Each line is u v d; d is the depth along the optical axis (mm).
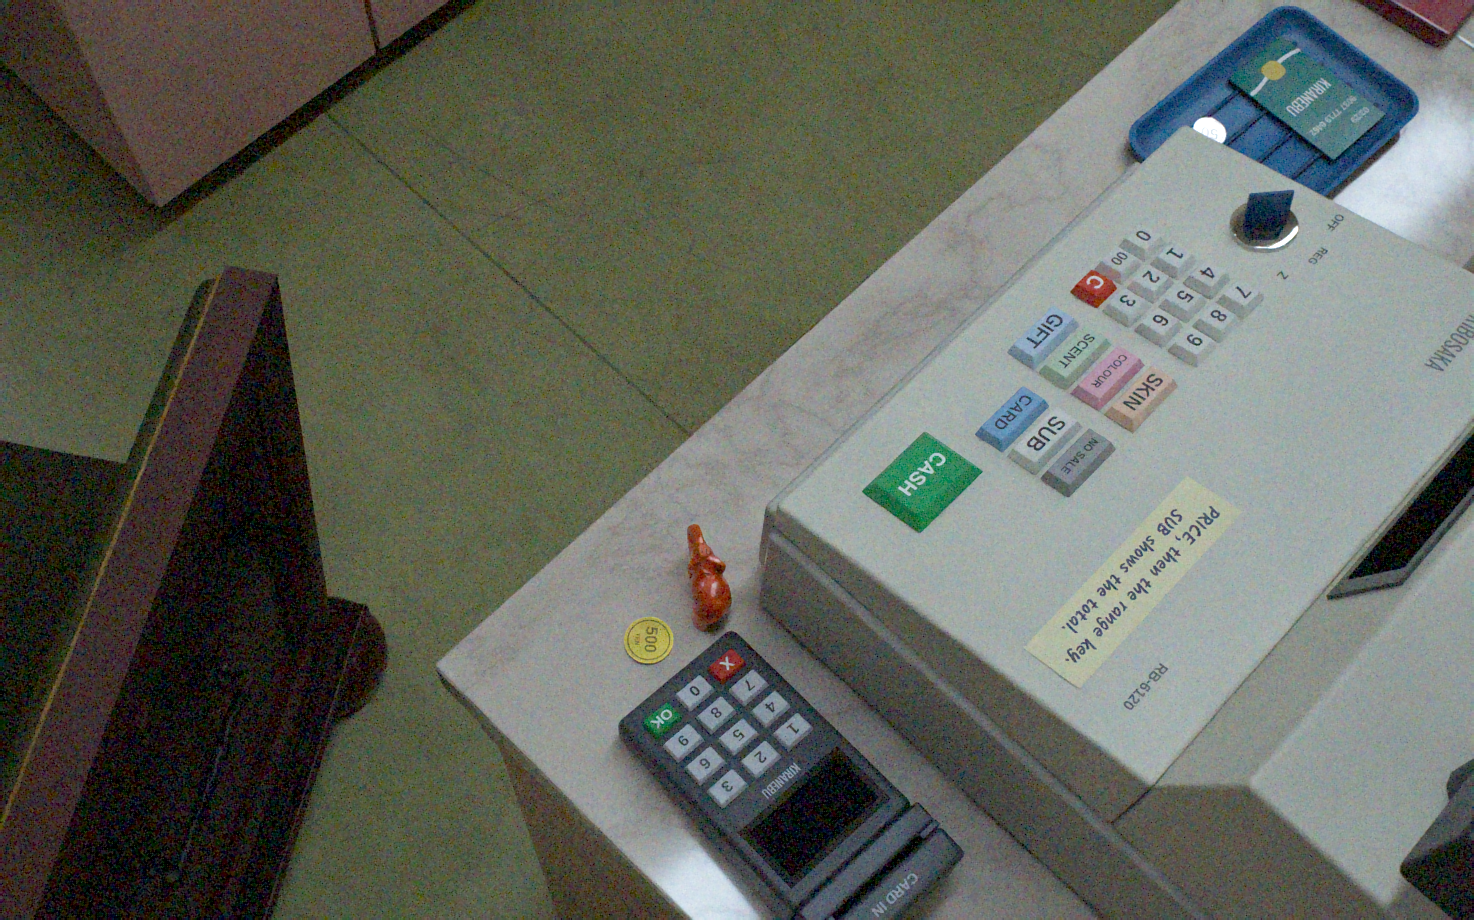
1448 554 637
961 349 794
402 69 2162
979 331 798
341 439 1923
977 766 781
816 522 748
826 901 749
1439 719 610
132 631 1056
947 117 2156
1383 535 695
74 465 1435
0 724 1324
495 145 2114
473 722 1780
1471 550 638
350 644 1709
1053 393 772
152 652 1092
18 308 1986
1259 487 730
